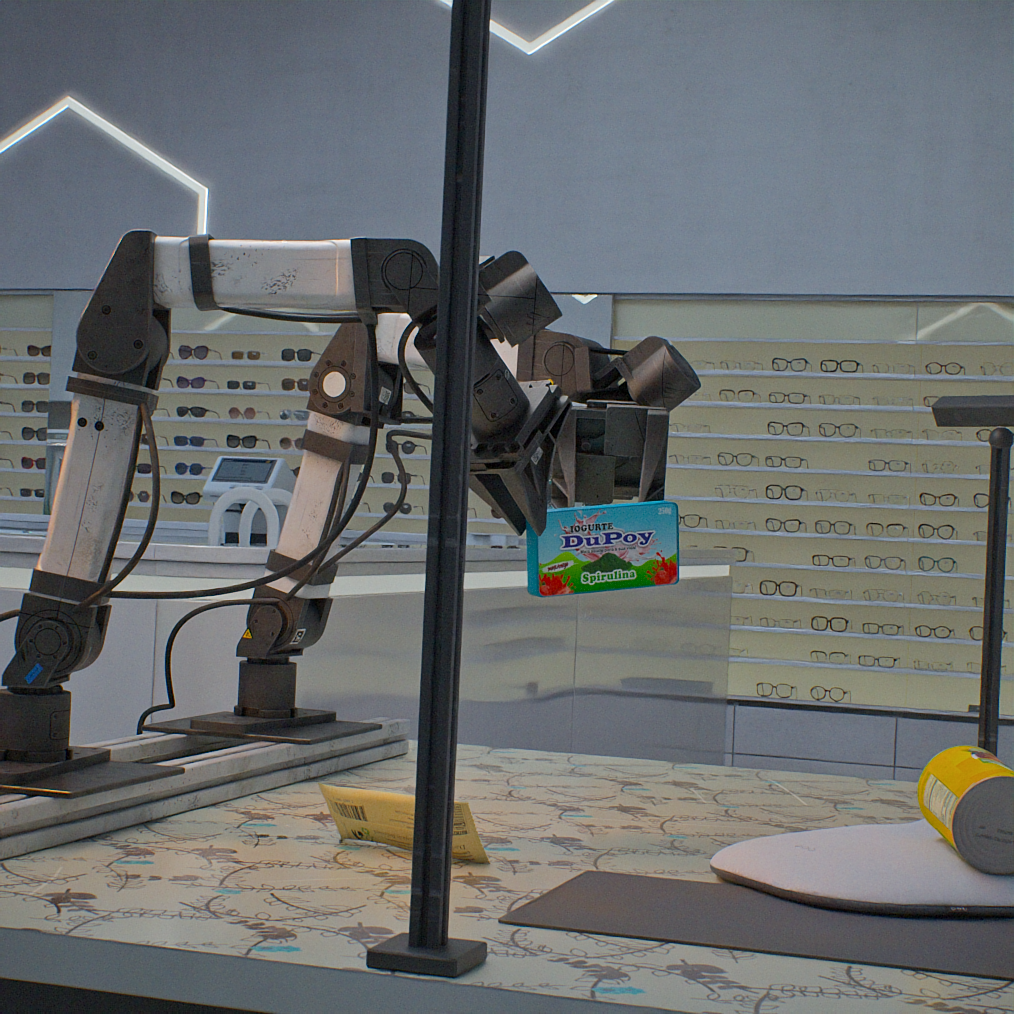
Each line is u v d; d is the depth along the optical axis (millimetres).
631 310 7805
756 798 2134
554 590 1823
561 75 7878
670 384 2009
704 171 7682
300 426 8432
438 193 8036
